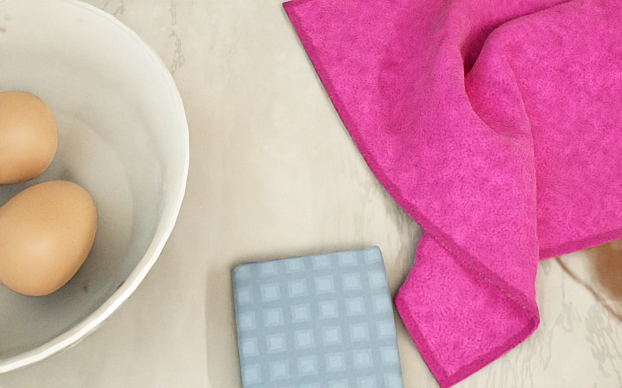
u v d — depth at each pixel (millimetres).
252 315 376
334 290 383
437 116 417
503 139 406
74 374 374
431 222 404
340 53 458
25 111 384
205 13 471
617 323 395
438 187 411
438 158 414
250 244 408
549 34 455
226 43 462
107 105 420
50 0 398
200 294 395
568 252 409
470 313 392
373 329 375
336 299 381
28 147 383
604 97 452
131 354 380
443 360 382
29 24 407
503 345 385
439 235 401
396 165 424
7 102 383
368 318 377
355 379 364
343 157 432
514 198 401
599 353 388
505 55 448
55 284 366
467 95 439
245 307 378
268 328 373
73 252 366
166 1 474
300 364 365
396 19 471
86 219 375
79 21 399
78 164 418
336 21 469
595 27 461
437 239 401
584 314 397
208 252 405
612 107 450
